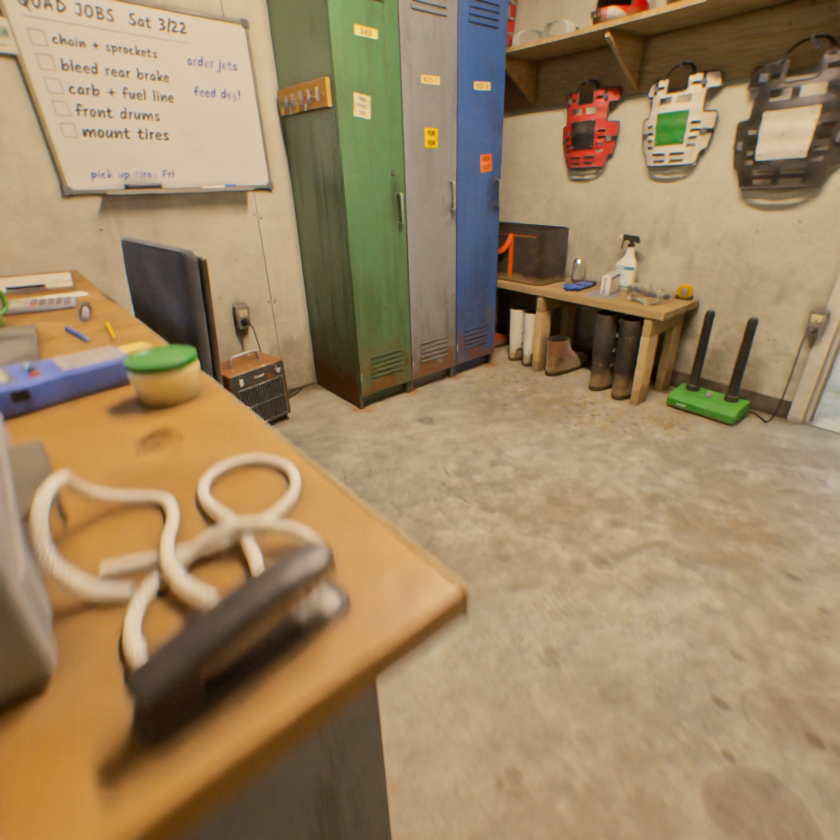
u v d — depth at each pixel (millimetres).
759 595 1309
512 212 2999
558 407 2359
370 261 2120
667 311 2131
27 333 1005
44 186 1708
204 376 822
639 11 2019
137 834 258
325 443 2090
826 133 1838
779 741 985
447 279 2443
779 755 962
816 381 2067
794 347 2102
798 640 1187
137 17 1718
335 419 2291
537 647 1178
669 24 1984
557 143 2641
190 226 2032
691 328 2399
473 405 2398
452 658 1156
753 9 1855
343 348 2330
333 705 329
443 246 2357
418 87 2000
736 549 1465
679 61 2096
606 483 1784
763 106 1872
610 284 2367
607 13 2002
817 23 1765
